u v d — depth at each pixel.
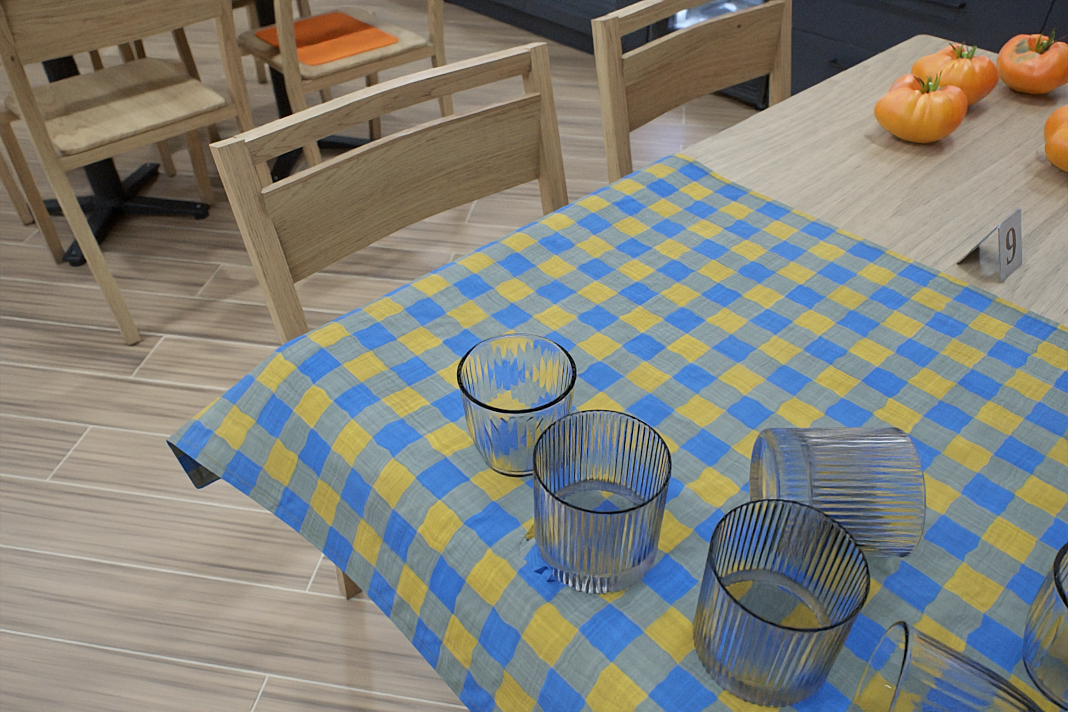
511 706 0.519
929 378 0.674
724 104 2.921
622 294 0.765
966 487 0.584
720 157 0.984
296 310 0.937
